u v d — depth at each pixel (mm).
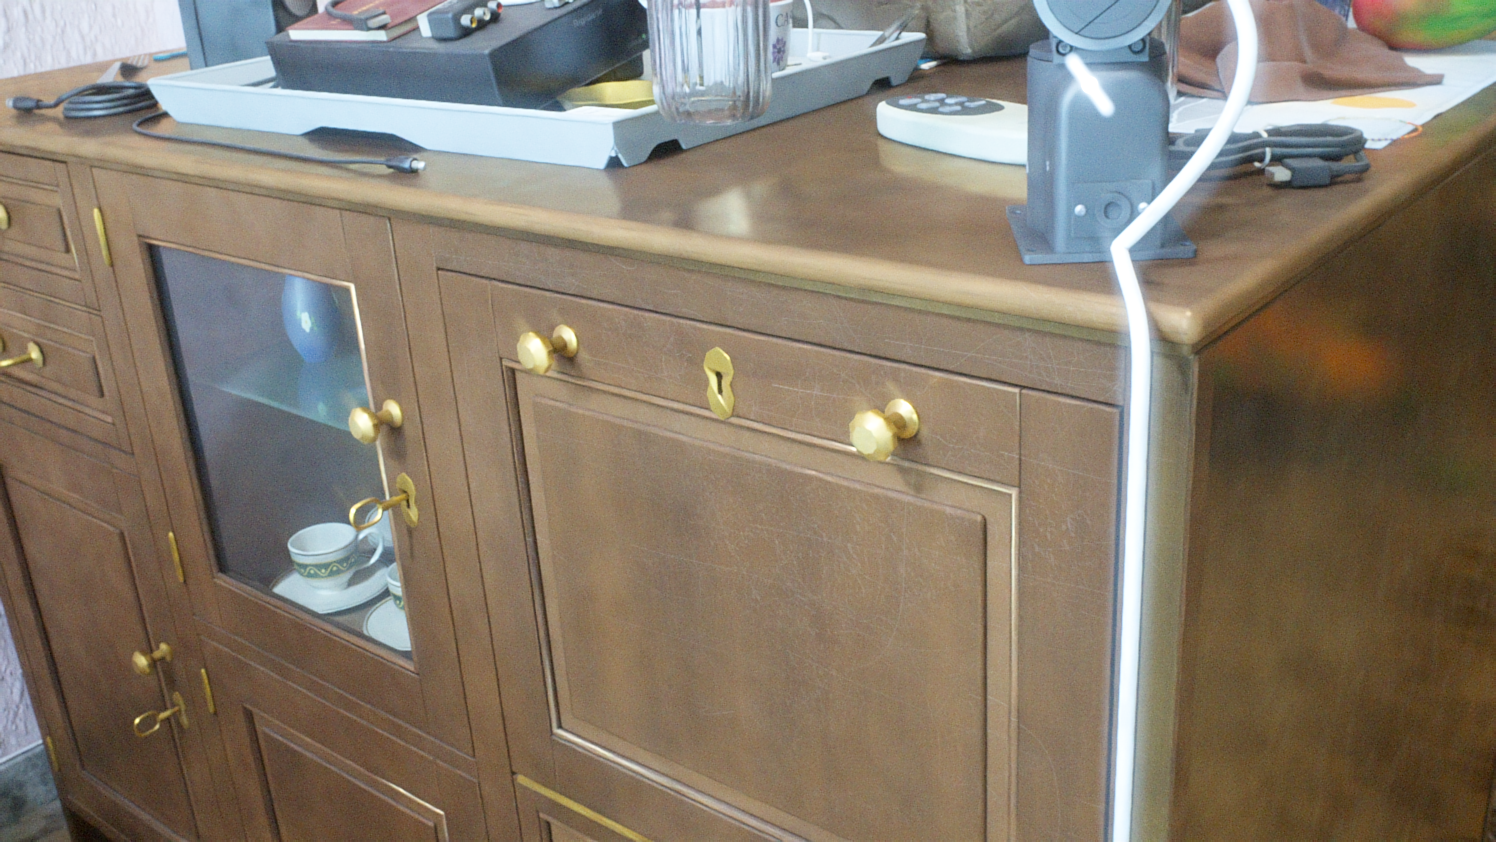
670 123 942
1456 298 942
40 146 1204
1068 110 649
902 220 763
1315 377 751
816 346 759
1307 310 722
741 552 847
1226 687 738
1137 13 643
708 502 851
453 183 915
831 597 812
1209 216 734
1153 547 667
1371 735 995
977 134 876
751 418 803
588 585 951
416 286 961
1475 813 1377
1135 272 654
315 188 967
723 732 912
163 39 1827
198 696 1407
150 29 1820
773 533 825
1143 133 651
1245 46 586
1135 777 716
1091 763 731
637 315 834
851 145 946
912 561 765
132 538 1385
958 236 728
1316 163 773
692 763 943
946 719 787
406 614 1107
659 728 953
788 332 766
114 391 1305
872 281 697
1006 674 756
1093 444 669
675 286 808
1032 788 761
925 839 828
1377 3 1119
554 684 1019
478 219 870
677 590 895
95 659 1556
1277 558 761
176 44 1812
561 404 909
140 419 1289
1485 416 1074
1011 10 1197
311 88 1109
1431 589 1047
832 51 1206
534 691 1029
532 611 998
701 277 793
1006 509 721
